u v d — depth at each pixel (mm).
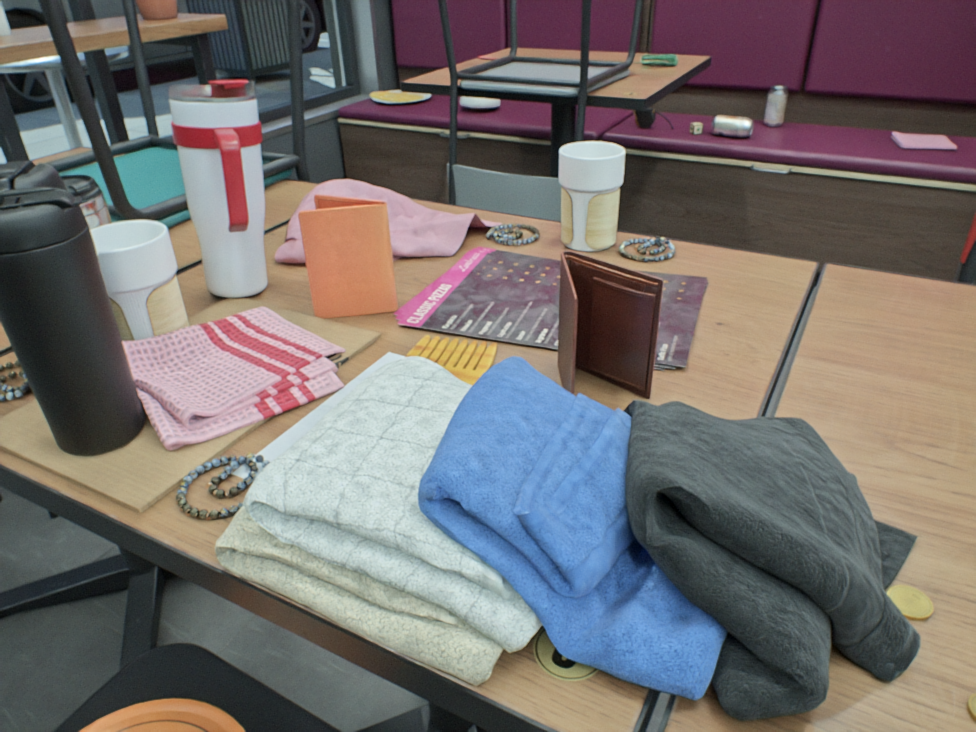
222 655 1292
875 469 547
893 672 394
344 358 702
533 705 388
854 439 579
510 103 3051
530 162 2782
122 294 657
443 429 496
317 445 482
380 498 436
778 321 753
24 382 667
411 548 412
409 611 415
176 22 2014
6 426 619
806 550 389
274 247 969
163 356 668
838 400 626
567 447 461
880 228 2301
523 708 387
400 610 416
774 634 369
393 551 424
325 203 767
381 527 417
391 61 3378
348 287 770
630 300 598
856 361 681
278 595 458
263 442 596
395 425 502
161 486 545
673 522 417
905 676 397
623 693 393
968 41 2308
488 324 755
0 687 1248
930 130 2509
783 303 788
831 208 2343
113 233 694
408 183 3106
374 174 3172
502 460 431
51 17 821
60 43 838
